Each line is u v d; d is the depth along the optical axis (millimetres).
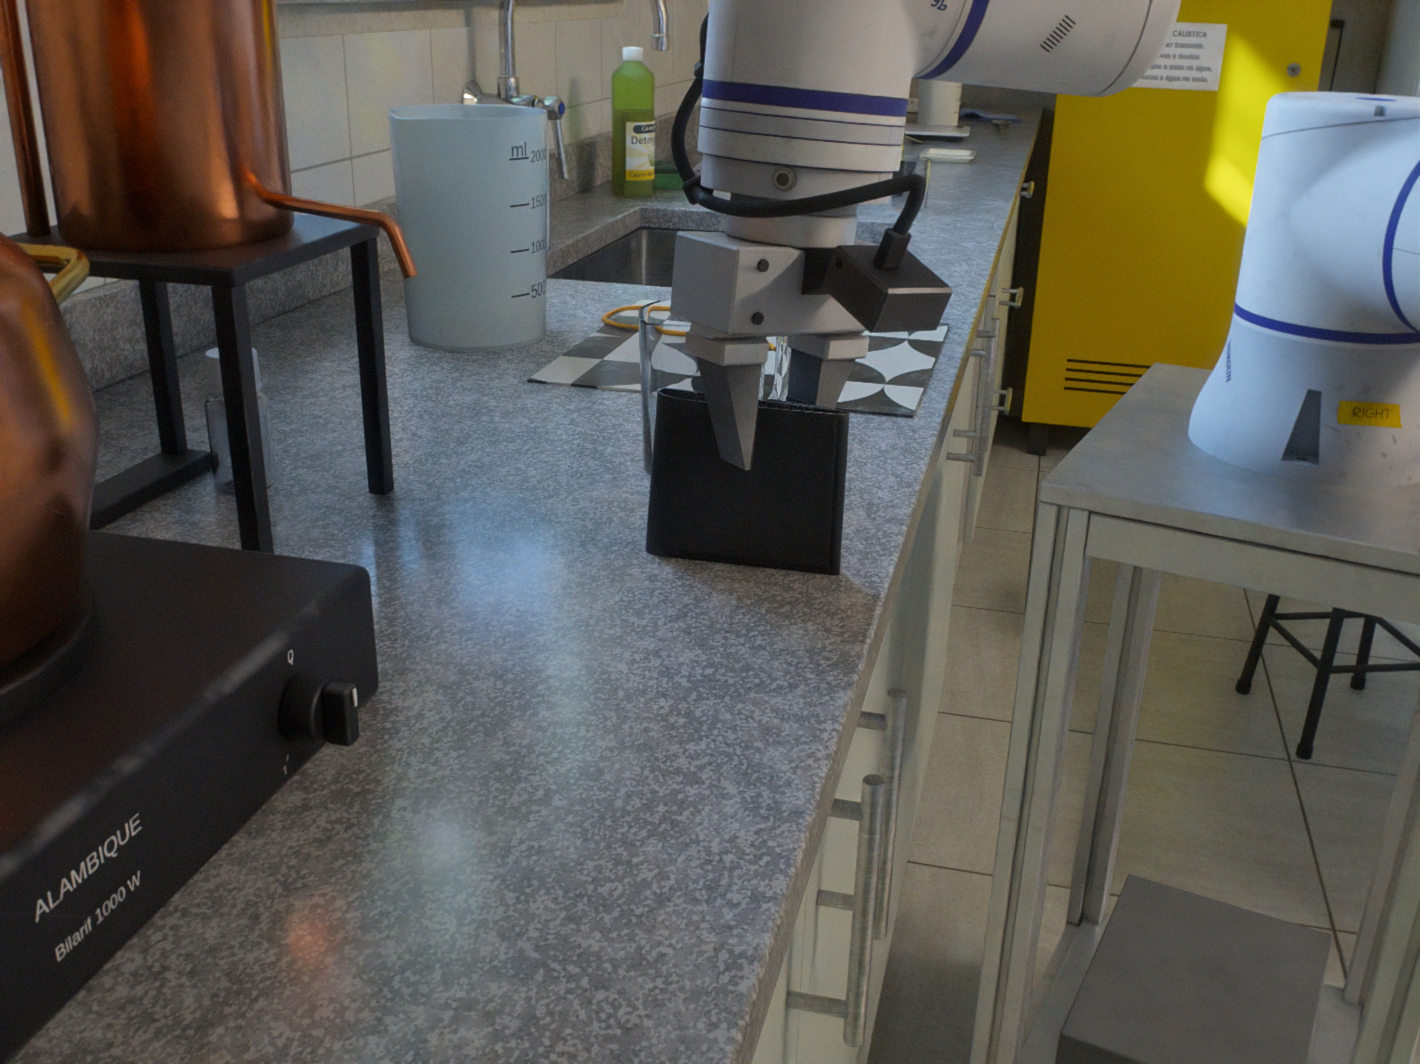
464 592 696
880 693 1094
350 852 488
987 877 1922
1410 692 2455
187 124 651
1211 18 3142
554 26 1875
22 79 677
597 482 851
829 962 943
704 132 647
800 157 618
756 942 447
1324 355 1041
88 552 576
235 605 531
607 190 2023
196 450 856
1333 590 966
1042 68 669
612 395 1029
